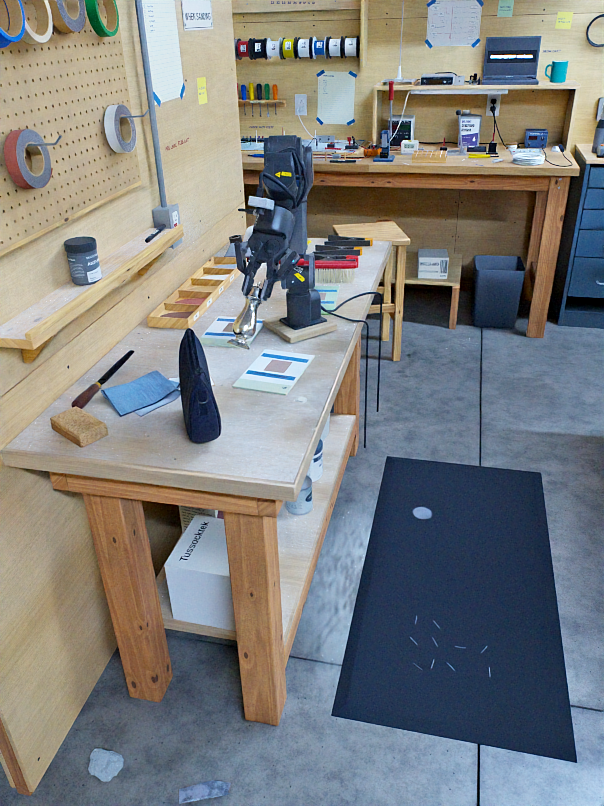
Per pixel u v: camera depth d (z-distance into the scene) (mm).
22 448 1322
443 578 2126
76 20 1344
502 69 3622
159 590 1856
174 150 1985
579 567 2167
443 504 2444
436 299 4209
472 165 3302
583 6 3444
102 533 1504
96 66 1498
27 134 1236
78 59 1428
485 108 3775
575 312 3751
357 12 3687
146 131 1803
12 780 1556
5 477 1352
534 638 1915
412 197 4103
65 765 1636
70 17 1324
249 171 3627
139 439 1339
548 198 3316
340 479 2386
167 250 2001
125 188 1686
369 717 1721
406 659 1864
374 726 1704
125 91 1632
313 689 1802
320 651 1909
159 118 1871
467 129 3668
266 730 1702
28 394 1401
